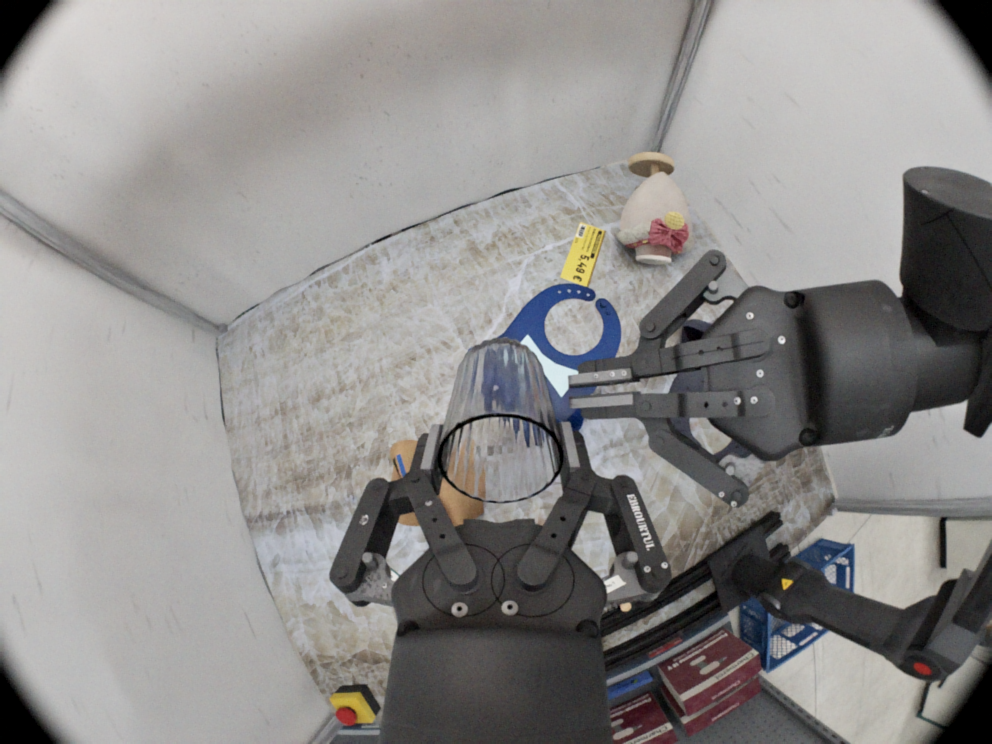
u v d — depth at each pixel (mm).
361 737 861
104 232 279
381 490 149
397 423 577
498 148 571
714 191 571
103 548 208
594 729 54
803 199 367
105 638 136
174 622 262
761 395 117
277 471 567
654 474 523
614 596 107
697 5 287
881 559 937
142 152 236
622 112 550
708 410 133
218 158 333
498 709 55
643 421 161
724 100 410
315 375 612
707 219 639
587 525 511
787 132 329
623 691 851
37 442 154
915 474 255
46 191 140
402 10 262
